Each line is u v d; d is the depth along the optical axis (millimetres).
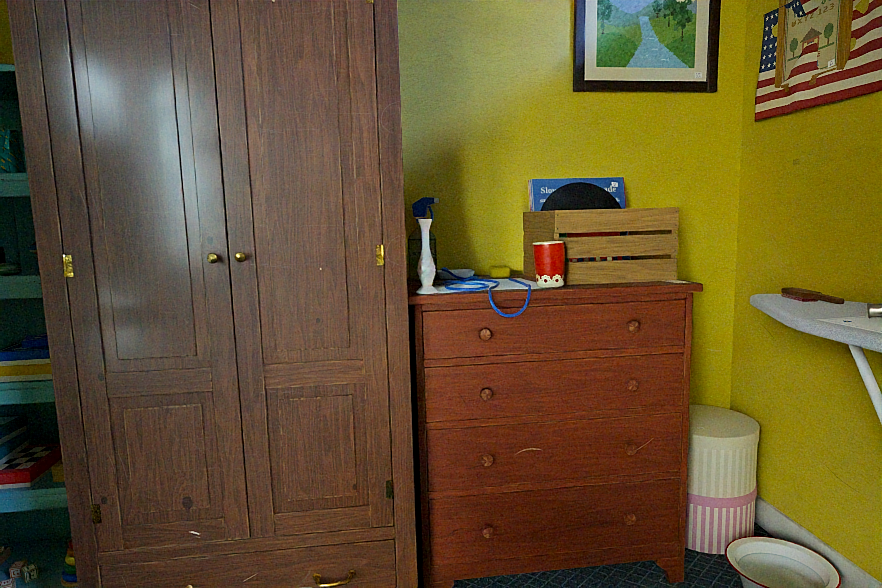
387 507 1485
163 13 1273
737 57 1990
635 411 1622
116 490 1395
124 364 1365
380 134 1361
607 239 1619
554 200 1879
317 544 1475
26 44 1246
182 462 1408
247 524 1446
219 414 1401
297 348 1406
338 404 1436
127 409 1376
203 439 1407
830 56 1611
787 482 1872
